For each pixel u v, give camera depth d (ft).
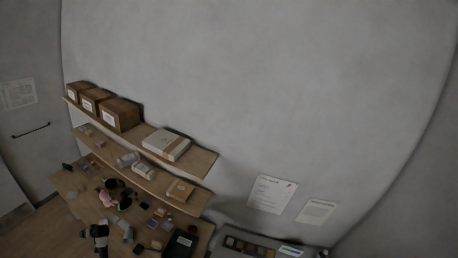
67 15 3.606
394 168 2.005
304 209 2.733
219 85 2.598
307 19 1.972
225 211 3.397
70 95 3.238
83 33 3.458
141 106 3.275
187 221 3.579
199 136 2.981
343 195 2.423
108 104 2.875
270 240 3.158
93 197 3.284
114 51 3.168
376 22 1.668
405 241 1.248
